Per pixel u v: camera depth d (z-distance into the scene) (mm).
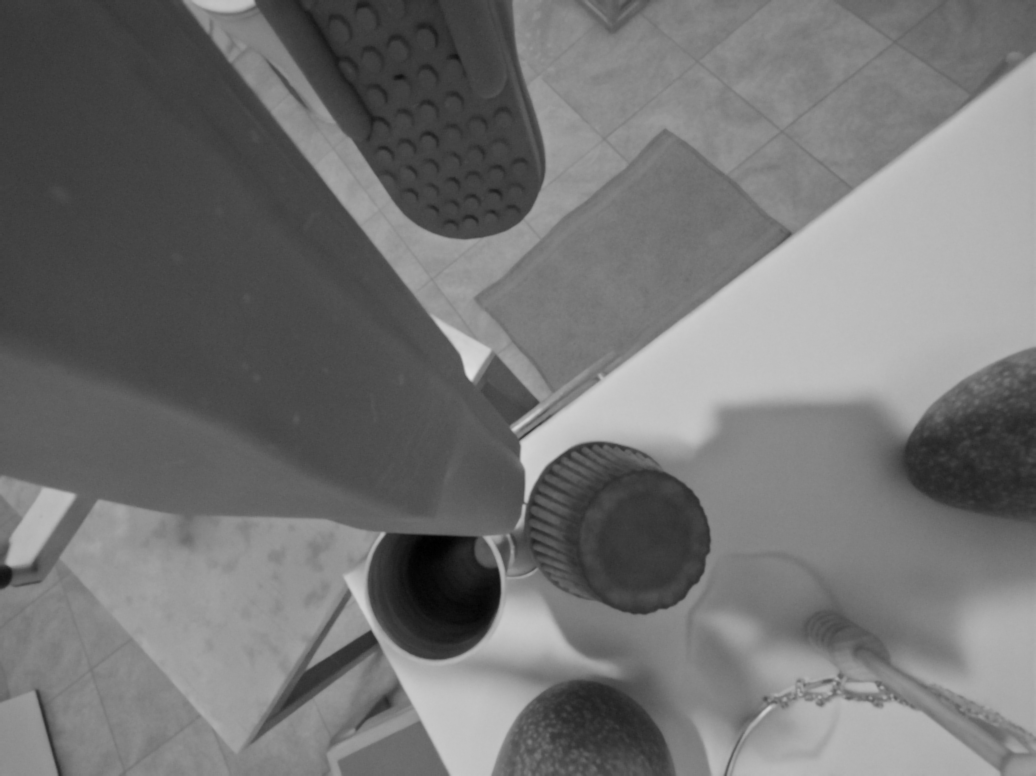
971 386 178
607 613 232
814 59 1098
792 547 216
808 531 216
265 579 468
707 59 1164
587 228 1162
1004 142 223
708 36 1174
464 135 70
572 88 1247
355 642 657
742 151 1104
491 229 87
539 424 911
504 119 66
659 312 1082
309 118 1465
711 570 223
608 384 250
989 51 1007
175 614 488
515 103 65
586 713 177
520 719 192
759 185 1081
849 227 233
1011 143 222
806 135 1073
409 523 53
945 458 180
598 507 167
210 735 1198
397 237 1308
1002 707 189
